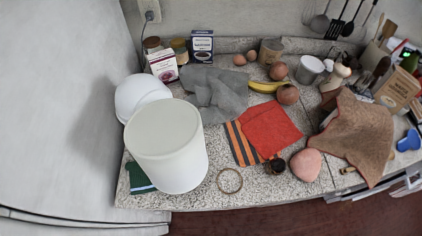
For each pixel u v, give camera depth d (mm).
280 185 387
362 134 367
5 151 139
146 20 498
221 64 660
